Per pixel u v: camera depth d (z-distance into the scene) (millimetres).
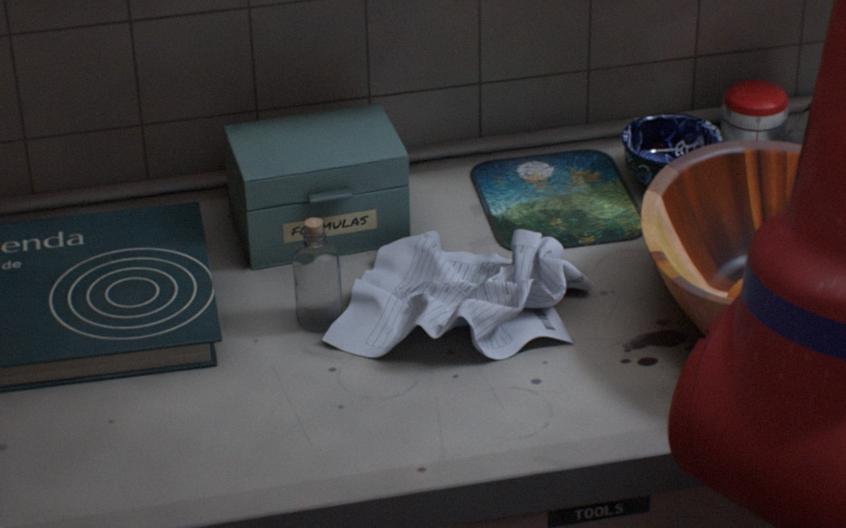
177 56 1828
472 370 1648
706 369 1395
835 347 1306
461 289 1723
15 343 1647
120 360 1645
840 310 1295
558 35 1899
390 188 1773
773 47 1957
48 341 1648
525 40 1895
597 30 1905
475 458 1553
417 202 1869
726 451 1386
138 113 1851
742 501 1406
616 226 1822
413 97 1903
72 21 1787
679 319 1702
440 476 1536
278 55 1849
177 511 1509
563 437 1572
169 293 1703
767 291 1332
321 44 1852
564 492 1552
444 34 1873
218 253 1805
